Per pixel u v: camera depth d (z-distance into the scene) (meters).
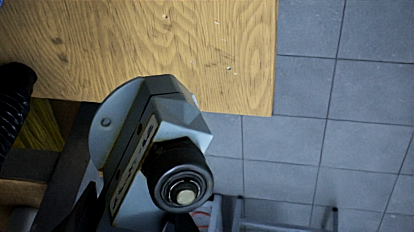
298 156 2.109
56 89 0.578
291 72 1.761
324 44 1.645
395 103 1.793
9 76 0.540
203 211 2.427
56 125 0.916
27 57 0.546
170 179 0.238
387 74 1.698
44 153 0.600
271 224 2.309
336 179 2.188
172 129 0.252
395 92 1.753
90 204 0.284
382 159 2.037
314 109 1.882
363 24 1.563
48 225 0.539
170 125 0.250
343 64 1.696
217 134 2.086
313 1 1.529
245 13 0.456
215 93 0.541
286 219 2.503
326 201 2.328
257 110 0.550
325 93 1.811
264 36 0.472
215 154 2.192
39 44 0.528
